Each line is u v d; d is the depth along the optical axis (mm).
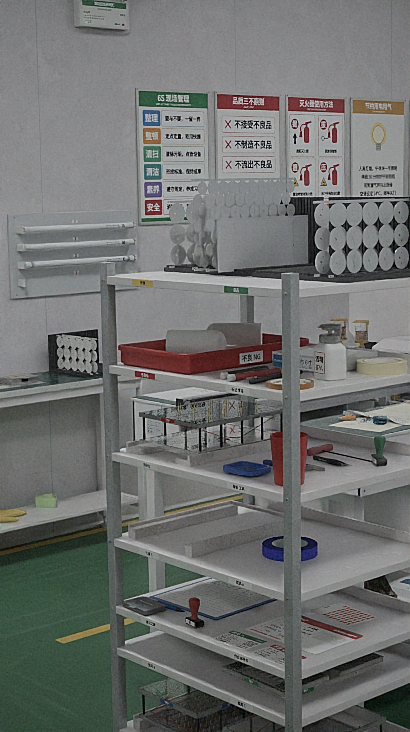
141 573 5218
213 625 2832
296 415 2478
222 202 2820
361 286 2567
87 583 5099
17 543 5670
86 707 3893
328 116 6703
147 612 2898
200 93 6115
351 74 6793
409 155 7153
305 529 3000
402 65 7052
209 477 2672
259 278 2722
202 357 2736
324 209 2607
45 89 5545
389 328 4910
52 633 4539
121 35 5783
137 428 4160
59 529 5824
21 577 5191
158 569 4222
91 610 4776
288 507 2503
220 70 6190
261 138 6405
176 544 2894
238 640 2735
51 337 5612
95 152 5752
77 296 5764
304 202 2945
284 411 2482
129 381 5554
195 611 2821
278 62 6436
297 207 2960
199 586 3094
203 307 6266
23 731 3730
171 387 6181
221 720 2916
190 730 2908
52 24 5537
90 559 5424
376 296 4942
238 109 6285
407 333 4847
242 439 2873
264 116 6404
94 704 3915
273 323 6592
